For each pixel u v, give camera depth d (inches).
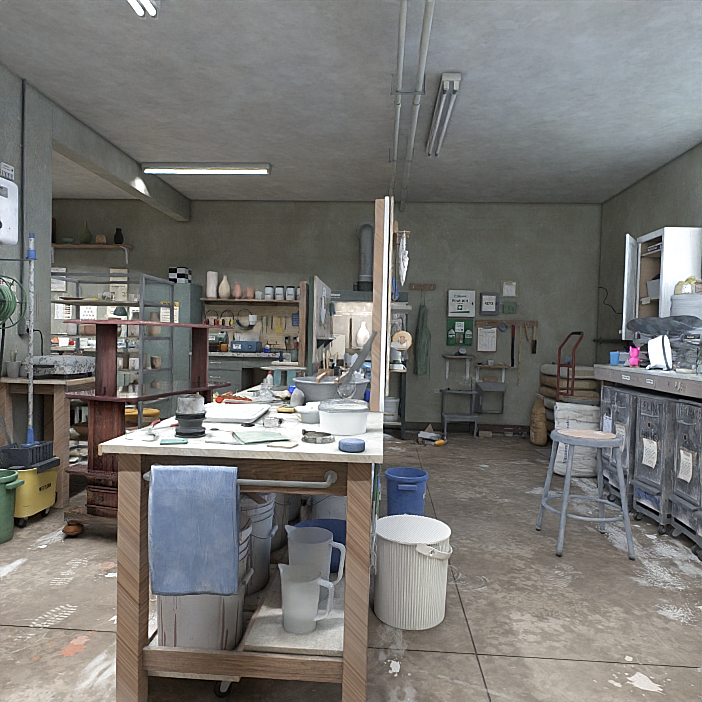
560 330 241.54
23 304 135.63
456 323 244.05
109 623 76.78
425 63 121.52
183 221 251.00
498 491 149.33
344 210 246.12
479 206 242.23
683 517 111.59
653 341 135.92
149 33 112.14
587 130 157.39
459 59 119.42
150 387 121.41
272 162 193.59
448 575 95.21
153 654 57.59
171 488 52.65
